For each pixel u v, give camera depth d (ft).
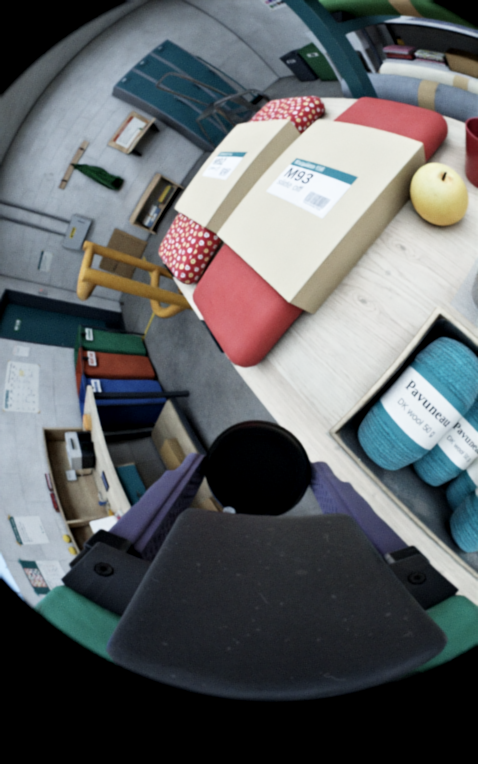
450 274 0.767
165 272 6.080
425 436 0.430
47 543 1.341
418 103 0.981
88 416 3.437
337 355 1.014
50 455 3.160
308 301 0.985
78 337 6.072
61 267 7.269
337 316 1.036
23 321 5.366
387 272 0.927
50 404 4.199
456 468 0.498
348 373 0.975
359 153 0.791
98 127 4.382
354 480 0.876
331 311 1.056
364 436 0.535
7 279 4.891
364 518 0.216
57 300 7.140
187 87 4.628
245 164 1.216
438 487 0.644
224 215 1.353
